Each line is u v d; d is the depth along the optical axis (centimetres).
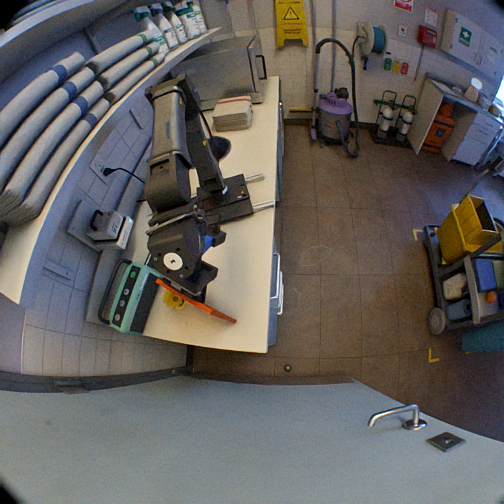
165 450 26.7
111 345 66.4
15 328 27.1
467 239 90.6
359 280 146.3
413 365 115.5
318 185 182.9
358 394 71.1
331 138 189.3
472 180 167.4
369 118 195.4
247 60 74.9
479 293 81.6
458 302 102.2
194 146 46.7
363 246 155.6
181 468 21.9
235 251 66.5
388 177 178.8
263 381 110.4
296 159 198.8
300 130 217.9
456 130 147.8
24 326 30.3
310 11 92.4
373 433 34.1
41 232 21.1
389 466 19.2
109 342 65.6
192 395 70.1
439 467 12.8
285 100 192.2
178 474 19.9
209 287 63.0
